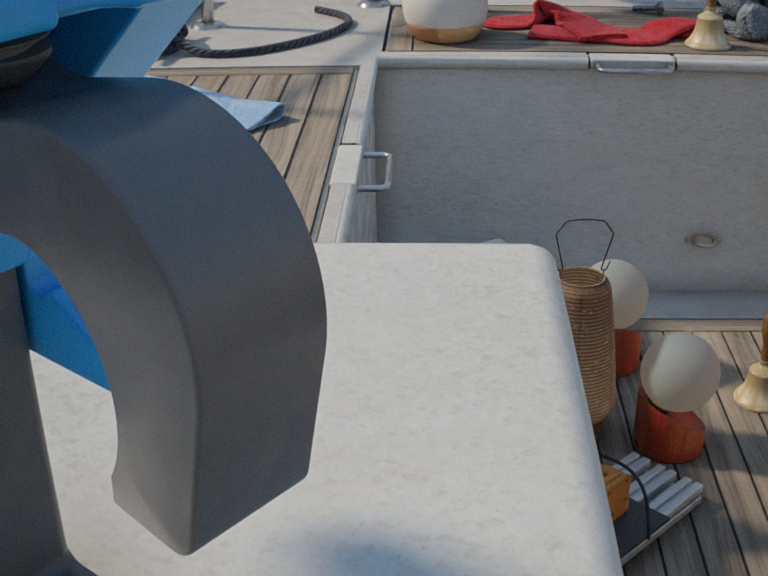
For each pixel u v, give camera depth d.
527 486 0.354
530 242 1.991
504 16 2.077
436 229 1.988
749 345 1.827
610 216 1.963
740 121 1.878
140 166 0.168
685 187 1.934
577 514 0.340
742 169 1.915
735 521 1.406
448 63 1.848
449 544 0.329
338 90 1.671
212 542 0.331
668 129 1.890
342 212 1.233
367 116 1.564
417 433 0.383
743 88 1.853
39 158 0.173
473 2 1.890
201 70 1.795
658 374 1.484
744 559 1.338
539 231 1.981
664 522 1.355
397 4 2.237
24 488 0.277
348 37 1.980
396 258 0.514
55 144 0.169
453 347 0.437
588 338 1.496
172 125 0.178
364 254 0.518
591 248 1.991
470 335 0.446
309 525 0.338
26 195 0.180
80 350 0.259
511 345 0.438
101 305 0.176
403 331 0.450
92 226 0.170
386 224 1.988
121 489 0.193
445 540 0.330
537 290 0.482
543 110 1.886
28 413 0.272
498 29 2.024
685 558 1.344
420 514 0.342
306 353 0.186
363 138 1.475
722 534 1.383
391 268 0.504
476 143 1.917
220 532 0.190
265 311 0.176
